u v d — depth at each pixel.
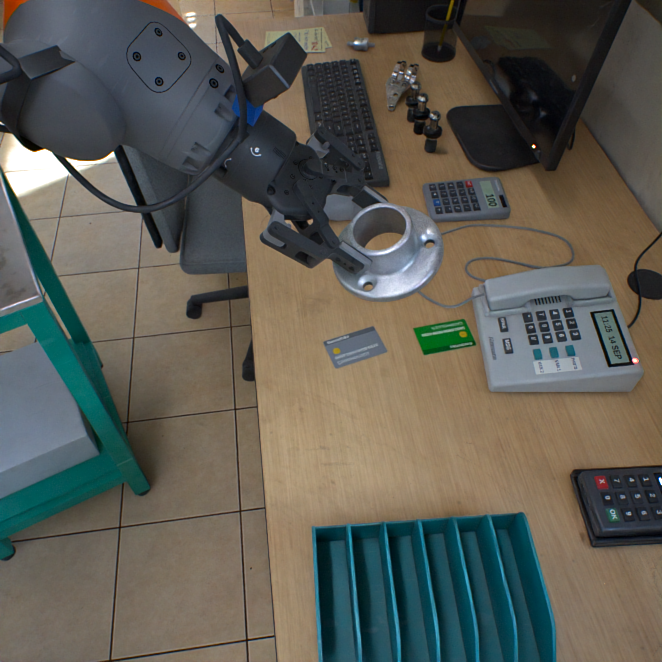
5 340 1.881
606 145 1.242
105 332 1.899
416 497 0.783
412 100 1.250
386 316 0.967
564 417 0.854
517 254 1.051
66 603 1.411
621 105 1.177
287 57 0.454
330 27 1.550
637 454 0.818
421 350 0.926
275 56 0.446
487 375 0.883
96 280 2.034
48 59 0.430
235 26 1.555
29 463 1.371
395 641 0.626
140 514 1.540
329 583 0.712
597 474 0.765
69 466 1.452
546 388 0.863
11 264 1.011
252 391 1.764
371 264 0.578
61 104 0.444
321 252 0.547
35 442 1.388
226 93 0.506
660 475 0.763
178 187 1.467
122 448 1.375
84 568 1.459
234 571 1.454
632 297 0.989
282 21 1.571
